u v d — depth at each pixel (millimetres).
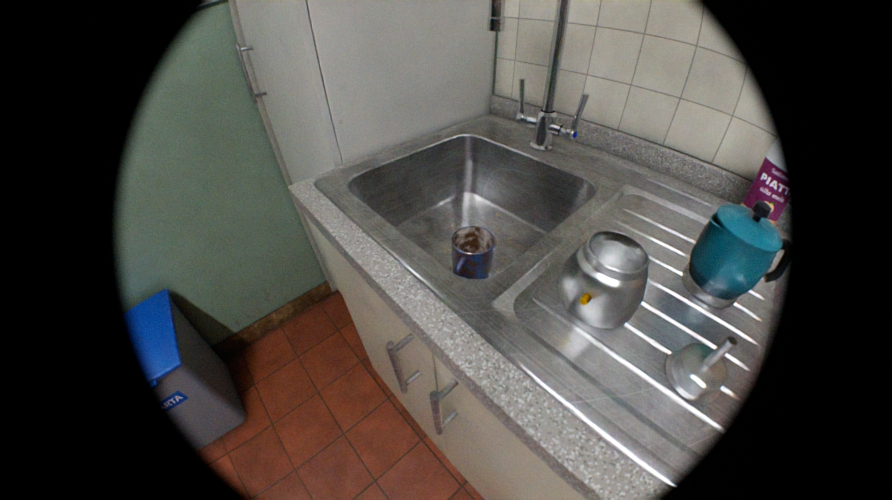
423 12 574
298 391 1092
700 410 238
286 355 1208
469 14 651
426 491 849
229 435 939
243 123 863
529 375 274
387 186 640
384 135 660
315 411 1036
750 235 269
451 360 293
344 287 700
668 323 318
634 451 216
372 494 837
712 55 429
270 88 738
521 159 650
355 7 483
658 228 450
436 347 309
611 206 494
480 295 348
